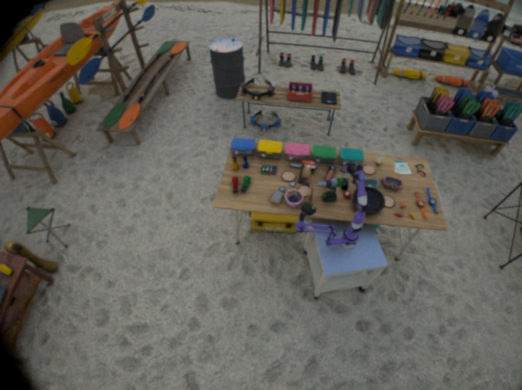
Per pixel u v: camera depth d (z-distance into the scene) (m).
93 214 2.828
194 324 2.249
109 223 2.774
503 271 2.599
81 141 3.476
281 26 5.701
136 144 3.461
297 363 2.107
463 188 3.228
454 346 2.186
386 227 2.871
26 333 2.068
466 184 3.268
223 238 2.729
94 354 2.047
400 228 2.631
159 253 2.609
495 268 2.619
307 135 3.666
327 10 3.803
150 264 2.539
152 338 2.162
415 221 2.054
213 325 2.252
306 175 2.176
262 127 3.627
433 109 3.339
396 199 2.169
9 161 3.241
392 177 2.217
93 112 3.839
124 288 2.391
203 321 2.267
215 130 3.660
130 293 2.368
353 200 2.033
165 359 2.075
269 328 2.257
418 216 2.081
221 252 2.641
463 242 2.790
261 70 4.586
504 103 4.430
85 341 2.099
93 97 4.061
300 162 2.367
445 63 4.252
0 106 2.389
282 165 2.339
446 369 2.079
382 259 1.992
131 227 2.759
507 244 2.786
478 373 2.047
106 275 2.450
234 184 2.149
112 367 2.004
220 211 2.914
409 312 2.361
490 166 3.477
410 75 4.582
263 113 3.901
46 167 2.910
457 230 2.875
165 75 3.898
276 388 1.996
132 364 2.032
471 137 3.377
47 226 2.712
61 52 3.279
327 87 4.355
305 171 2.164
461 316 2.338
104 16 3.047
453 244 2.774
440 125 3.321
